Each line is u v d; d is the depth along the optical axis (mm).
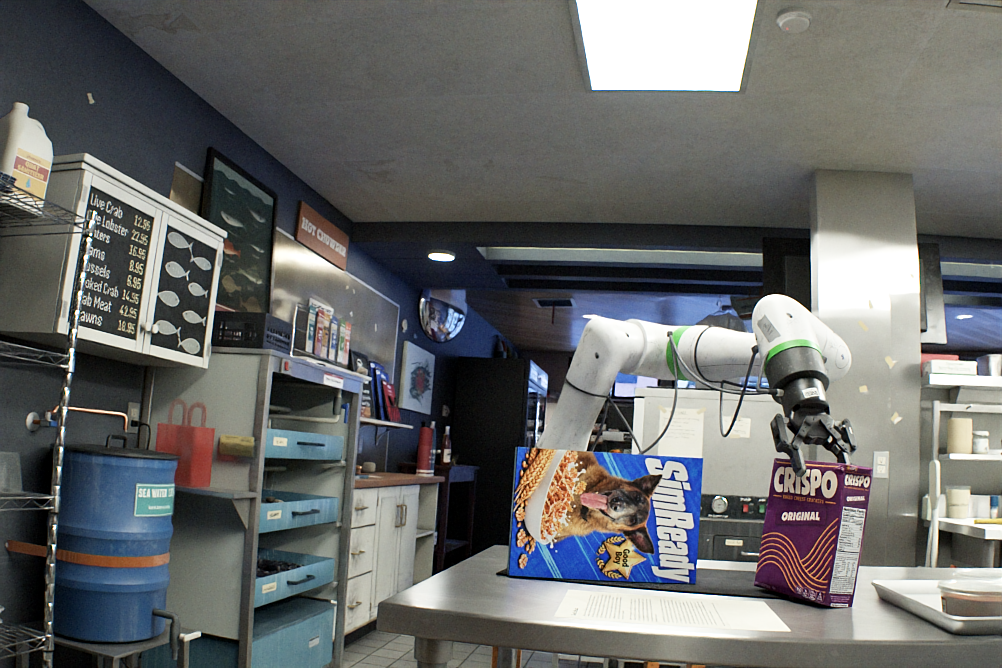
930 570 1403
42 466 2182
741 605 1028
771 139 3014
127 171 2537
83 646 1951
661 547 1196
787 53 2336
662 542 1197
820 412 1159
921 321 3287
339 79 2780
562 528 1198
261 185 3468
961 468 2975
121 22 2348
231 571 2530
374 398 4982
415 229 4562
